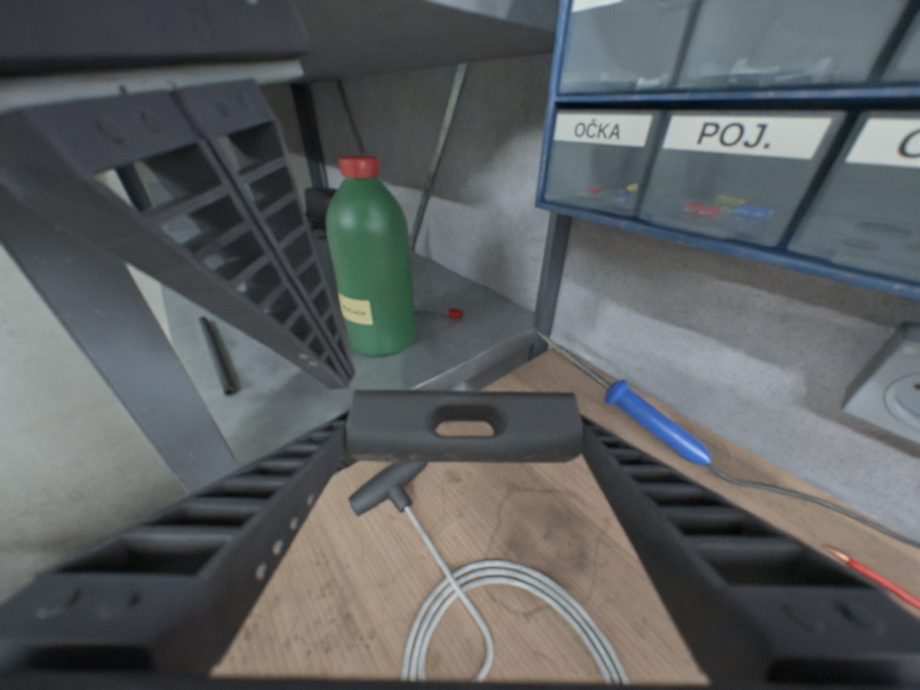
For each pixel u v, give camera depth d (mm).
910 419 239
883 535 279
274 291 114
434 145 585
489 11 247
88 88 74
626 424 374
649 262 377
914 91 134
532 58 399
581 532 275
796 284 289
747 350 334
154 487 1107
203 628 65
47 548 984
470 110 498
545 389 420
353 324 398
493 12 249
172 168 96
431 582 243
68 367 846
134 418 208
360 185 332
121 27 72
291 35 124
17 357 781
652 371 418
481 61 454
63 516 976
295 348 125
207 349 424
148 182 727
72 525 1000
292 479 100
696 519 88
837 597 64
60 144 65
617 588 243
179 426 227
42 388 831
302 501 104
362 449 138
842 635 57
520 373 445
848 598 64
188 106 90
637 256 384
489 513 287
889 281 155
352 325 401
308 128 940
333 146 895
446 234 647
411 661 208
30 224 150
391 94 629
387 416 141
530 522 281
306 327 132
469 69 474
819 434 313
